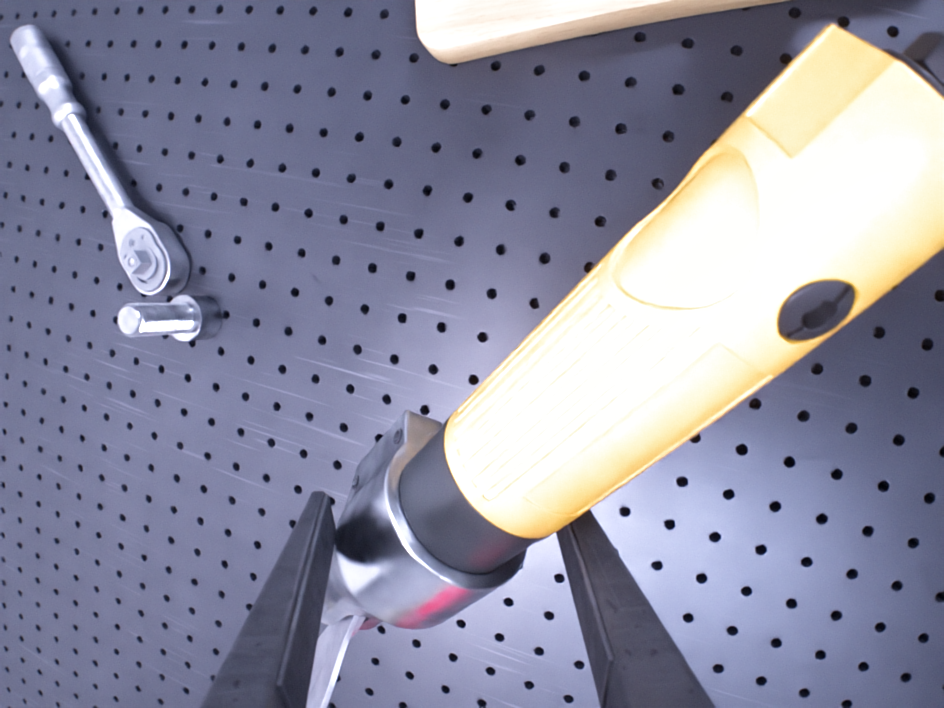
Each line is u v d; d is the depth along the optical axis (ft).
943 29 0.800
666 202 0.365
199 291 1.243
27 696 1.599
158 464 1.324
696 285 0.305
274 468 1.228
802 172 0.260
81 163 1.318
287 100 1.140
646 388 0.333
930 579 0.882
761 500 0.955
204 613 1.329
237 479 1.259
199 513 1.301
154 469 1.330
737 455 0.960
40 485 1.463
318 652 0.674
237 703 0.335
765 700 0.979
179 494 1.314
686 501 0.992
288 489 1.223
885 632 0.910
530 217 1.024
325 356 1.167
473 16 0.946
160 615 1.374
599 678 0.385
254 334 1.211
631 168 0.967
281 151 1.154
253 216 1.186
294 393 1.196
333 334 1.157
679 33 0.922
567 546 0.483
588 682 1.072
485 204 1.045
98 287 1.332
